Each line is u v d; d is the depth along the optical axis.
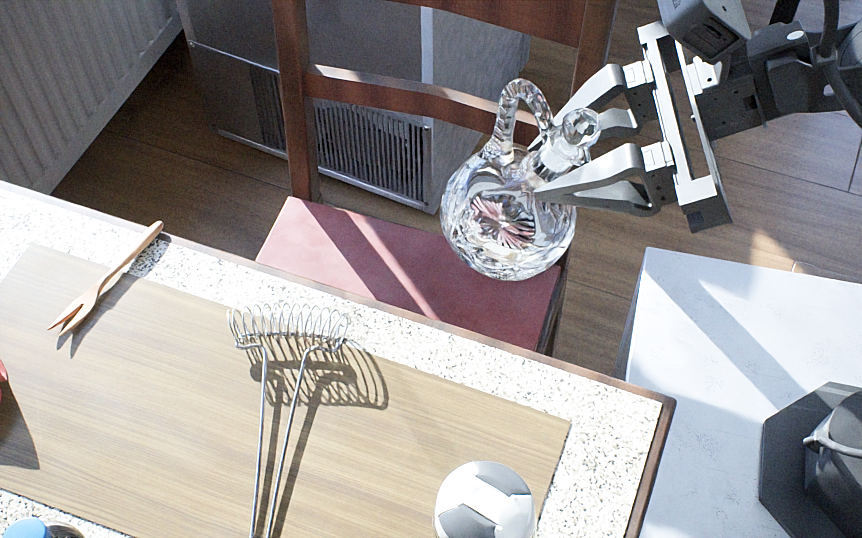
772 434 1.085
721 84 0.642
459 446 0.923
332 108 1.911
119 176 2.060
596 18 1.108
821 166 2.075
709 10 0.583
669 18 0.595
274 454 0.919
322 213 1.424
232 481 0.905
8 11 1.636
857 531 1.012
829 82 0.621
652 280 1.203
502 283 1.359
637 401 0.950
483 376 0.964
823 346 1.155
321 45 1.760
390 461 0.915
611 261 1.946
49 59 1.759
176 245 1.047
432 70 1.687
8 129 1.718
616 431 0.933
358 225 1.412
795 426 1.090
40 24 1.708
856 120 0.620
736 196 2.033
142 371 0.965
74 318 0.991
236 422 0.936
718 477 1.068
